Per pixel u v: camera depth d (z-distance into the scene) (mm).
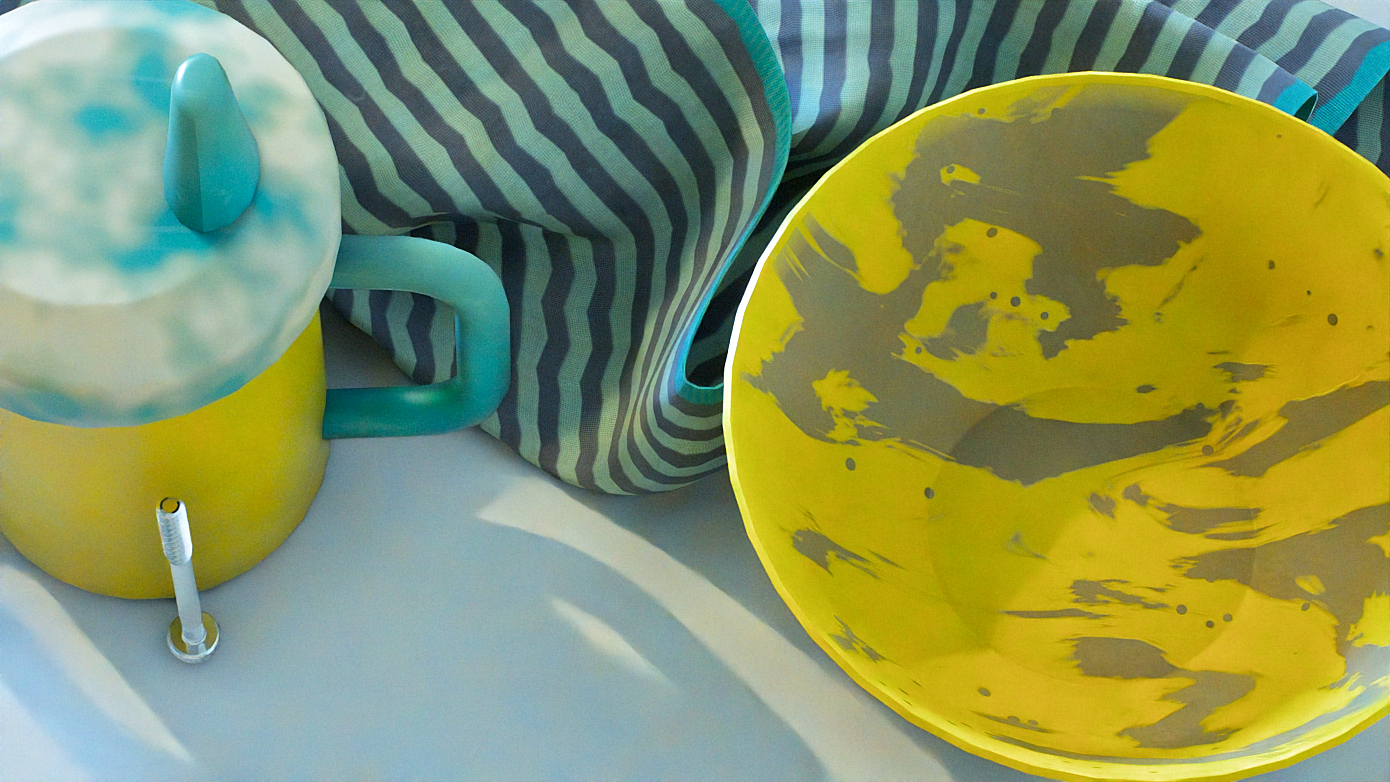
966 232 708
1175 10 754
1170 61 725
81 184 631
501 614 705
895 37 723
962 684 685
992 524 708
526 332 725
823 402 696
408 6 707
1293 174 698
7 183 630
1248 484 712
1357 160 690
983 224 709
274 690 698
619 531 713
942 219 704
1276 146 696
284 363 657
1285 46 748
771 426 678
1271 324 712
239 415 656
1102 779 638
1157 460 715
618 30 707
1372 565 690
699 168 718
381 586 707
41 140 634
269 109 639
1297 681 682
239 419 657
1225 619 701
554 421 719
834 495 695
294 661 700
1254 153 699
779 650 704
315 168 638
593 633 704
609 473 708
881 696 643
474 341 668
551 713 697
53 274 623
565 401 721
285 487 691
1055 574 704
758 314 676
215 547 689
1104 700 690
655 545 712
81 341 621
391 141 701
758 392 675
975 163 701
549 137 708
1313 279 704
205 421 650
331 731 694
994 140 700
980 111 696
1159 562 706
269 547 703
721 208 714
